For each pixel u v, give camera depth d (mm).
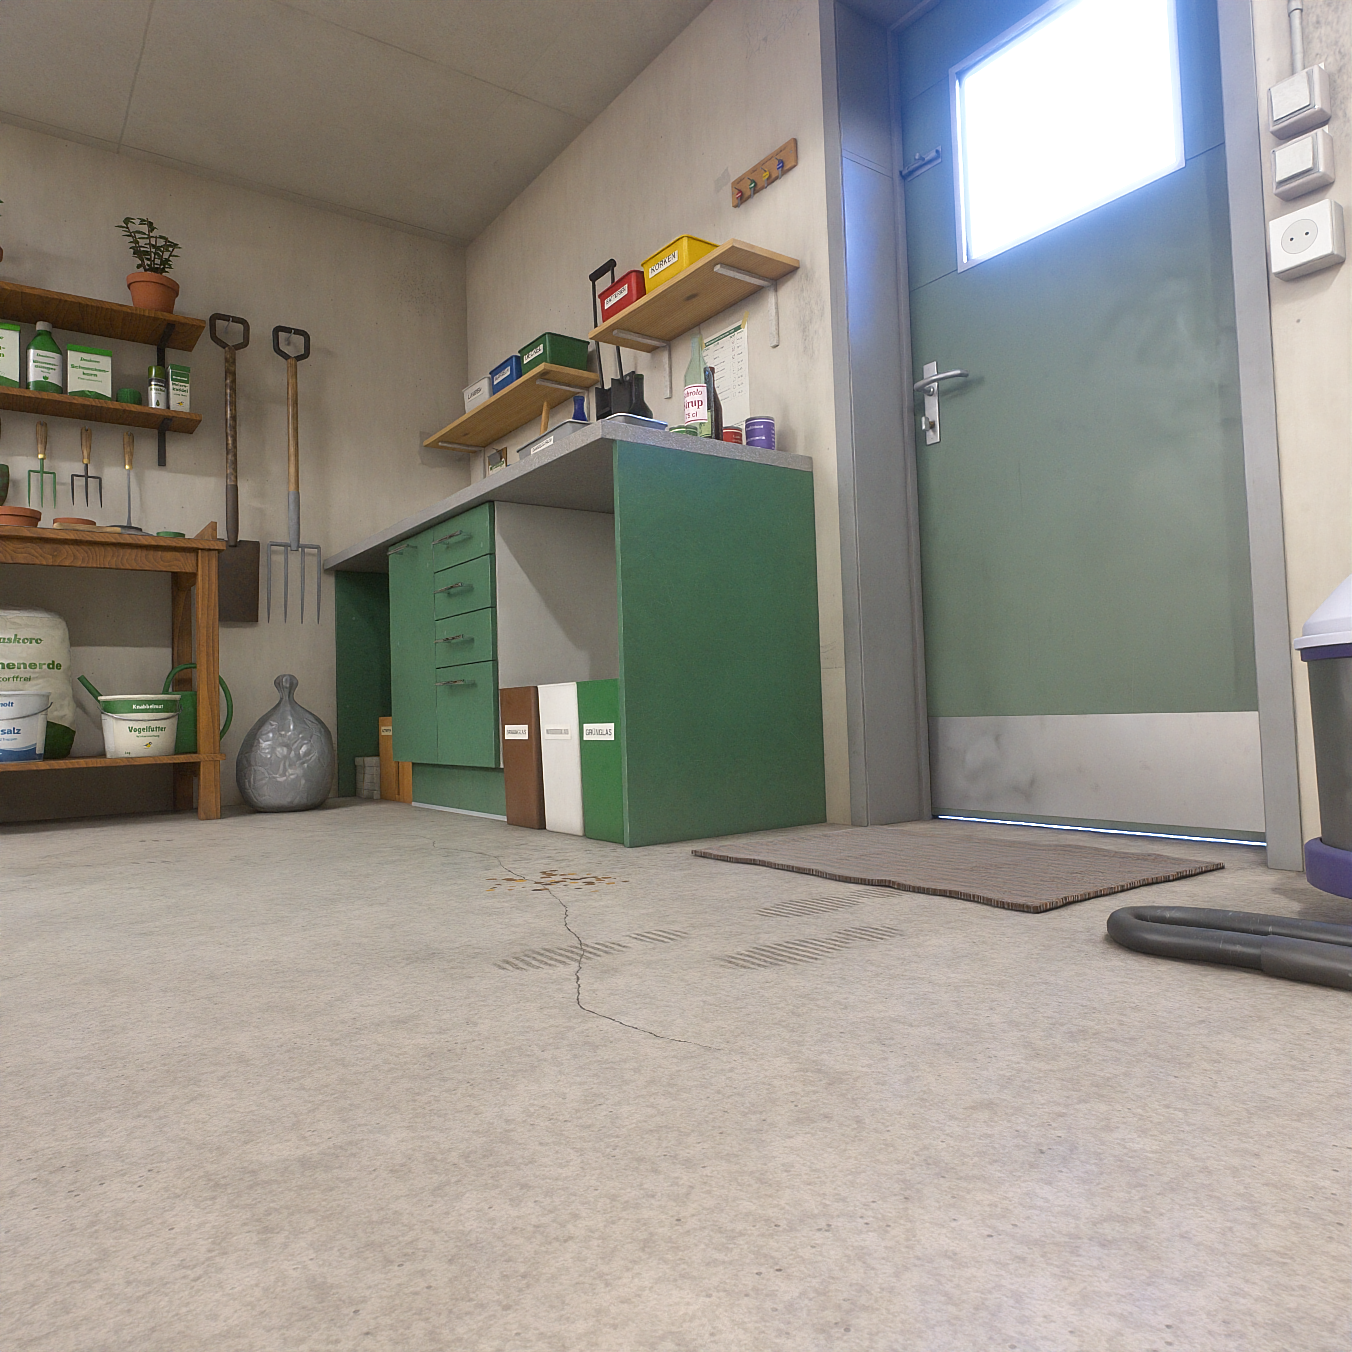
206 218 3534
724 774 2188
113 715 2852
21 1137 673
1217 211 1821
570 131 3329
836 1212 538
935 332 2359
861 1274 479
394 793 3408
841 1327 438
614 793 2101
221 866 1951
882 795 2285
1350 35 1464
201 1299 476
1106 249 2001
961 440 2297
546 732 2364
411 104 3156
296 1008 958
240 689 3515
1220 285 1817
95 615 3260
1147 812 1929
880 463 2345
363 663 3744
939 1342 426
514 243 3756
